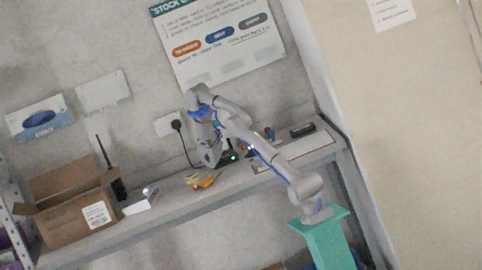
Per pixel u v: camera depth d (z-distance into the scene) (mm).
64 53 4041
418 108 3632
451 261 3761
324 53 3553
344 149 3975
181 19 4056
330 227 3323
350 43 3557
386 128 3633
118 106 4108
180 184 3976
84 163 3963
